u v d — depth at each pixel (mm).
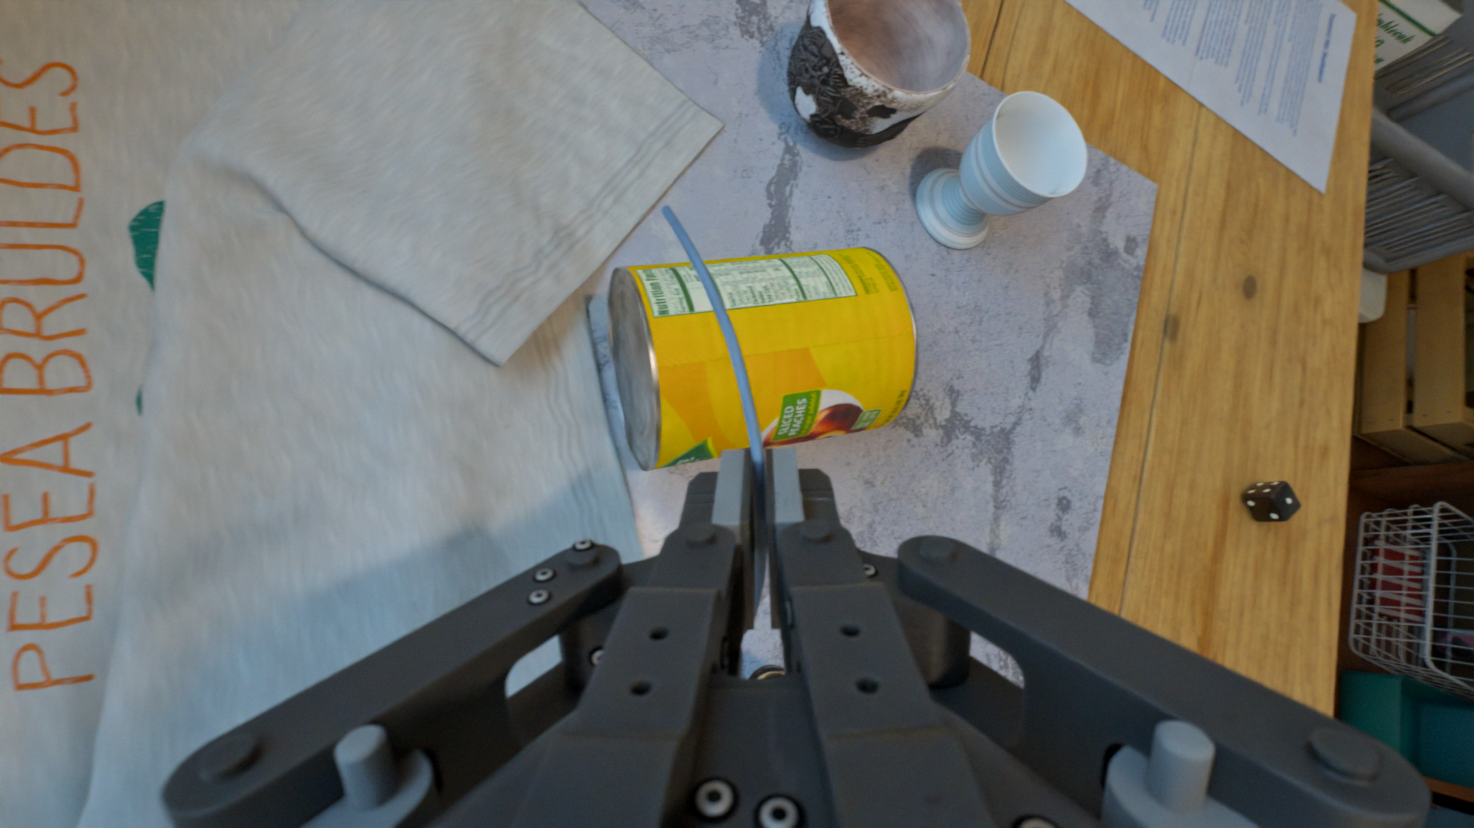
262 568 231
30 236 233
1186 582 361
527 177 286
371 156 260
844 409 248
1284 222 443
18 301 229
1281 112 463
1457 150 886
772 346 228
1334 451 415
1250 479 390
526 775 69
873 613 81
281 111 250
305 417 244
